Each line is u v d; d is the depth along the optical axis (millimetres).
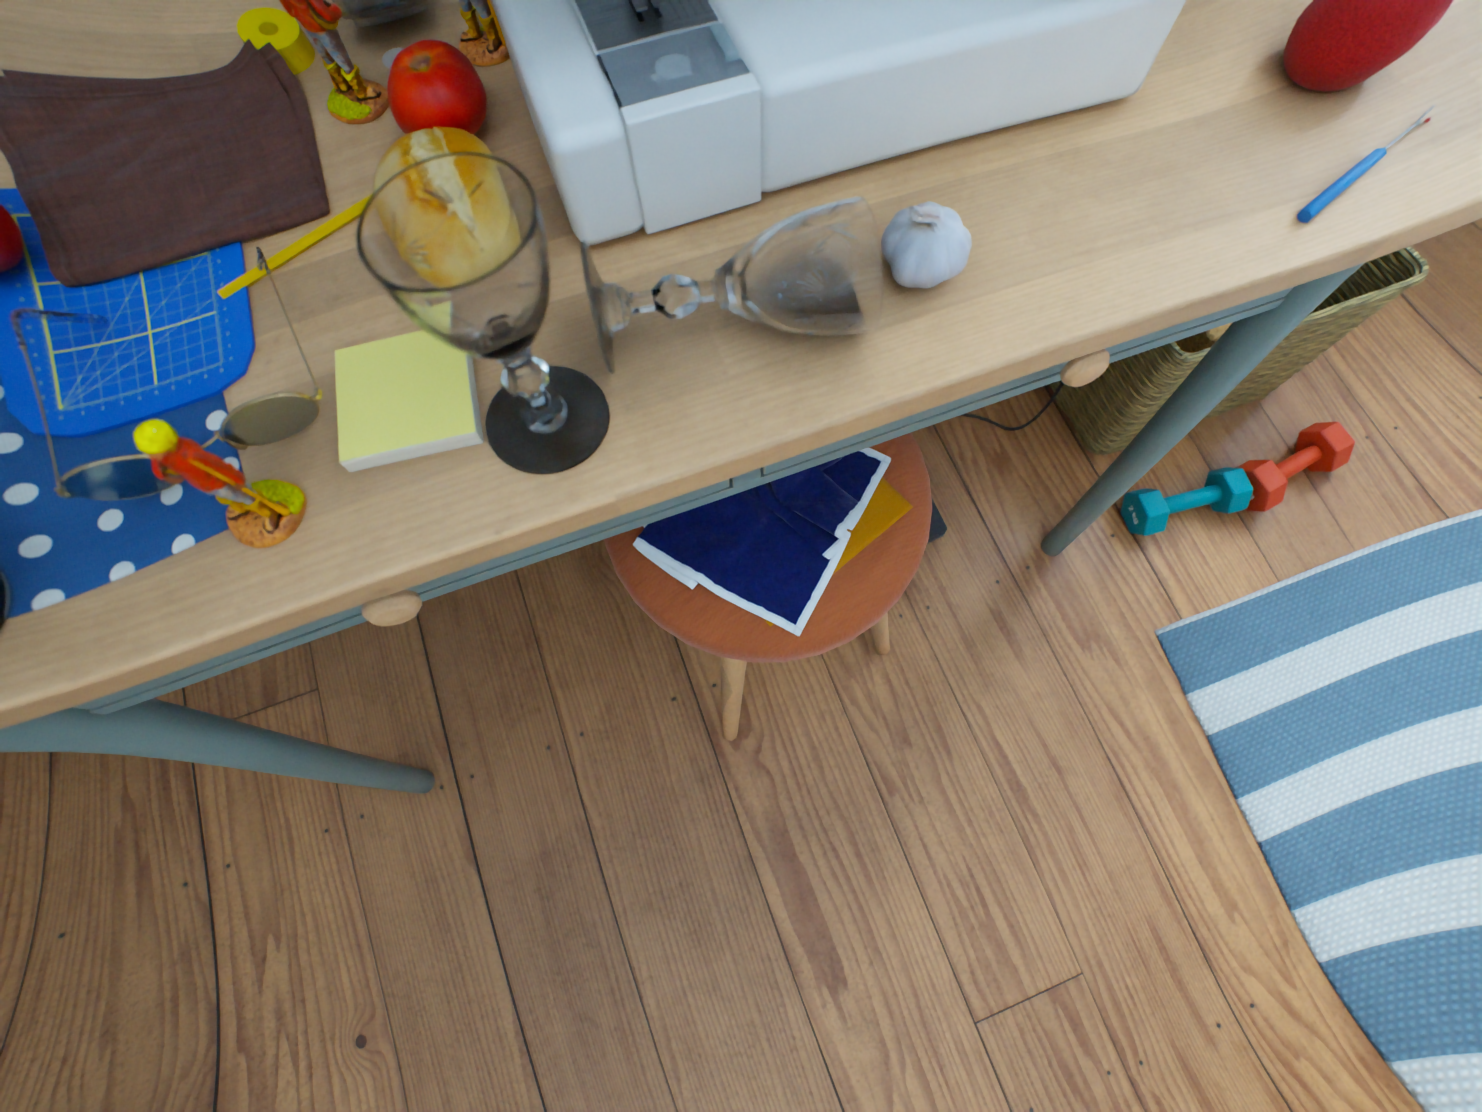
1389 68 518
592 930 1011
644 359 443
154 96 511
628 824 1057
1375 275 1053
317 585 397
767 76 405
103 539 406
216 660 497
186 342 446
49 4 534
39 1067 971
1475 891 1017
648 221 458
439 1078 949
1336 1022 968
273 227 472
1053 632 1147
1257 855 1036
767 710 1109
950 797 1067
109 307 455
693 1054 960
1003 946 1002
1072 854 1040
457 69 455
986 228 474
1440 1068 956
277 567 400
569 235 474
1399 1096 949
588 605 1165
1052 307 454
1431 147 495
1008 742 1092
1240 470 1165
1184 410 784
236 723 660
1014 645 1140
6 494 415
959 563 1185
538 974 993
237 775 1079
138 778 1077
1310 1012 971
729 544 691
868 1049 961
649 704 1112
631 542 709
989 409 1278
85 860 1042
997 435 1261
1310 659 1123
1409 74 515
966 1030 968
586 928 1012
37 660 383
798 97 416
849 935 1008
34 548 404
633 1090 946
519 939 1007
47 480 418
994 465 1243
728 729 1047
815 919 1015
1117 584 1172
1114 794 1067
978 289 459
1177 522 1207
